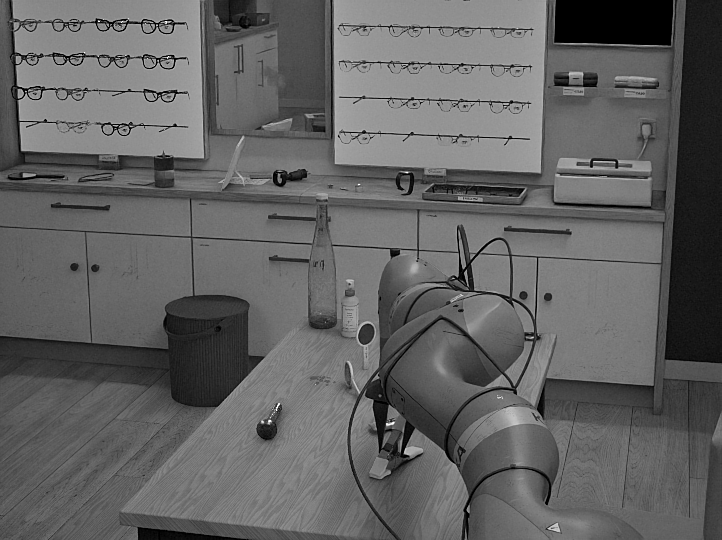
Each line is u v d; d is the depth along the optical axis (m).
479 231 4.819
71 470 4.332
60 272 5.253
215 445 2.591
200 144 5.337
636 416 4.804
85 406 4.902
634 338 4.786
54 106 5.442
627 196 4.693
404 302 2.121
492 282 4.855
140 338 5.244
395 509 2.311
